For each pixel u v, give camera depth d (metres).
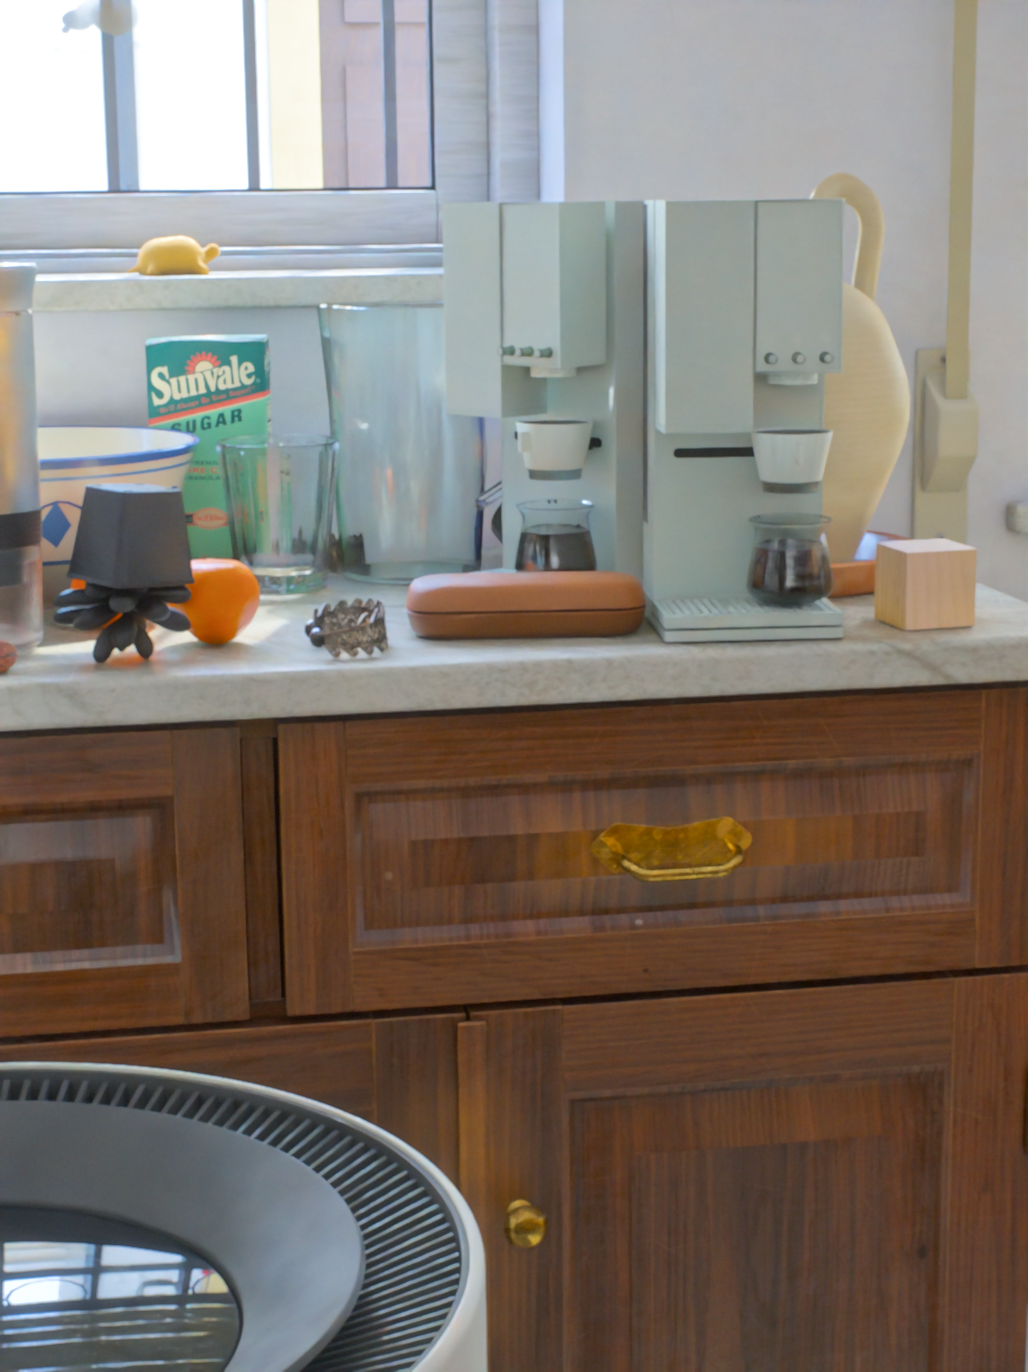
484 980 1.514
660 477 1.542
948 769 1.551
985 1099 1.594
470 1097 1.520
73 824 1.455
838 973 1.557
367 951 1.497
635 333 1.599
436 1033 1.515
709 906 1.540
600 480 1.615
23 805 1.441
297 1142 0.575
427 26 1.996
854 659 1.494
